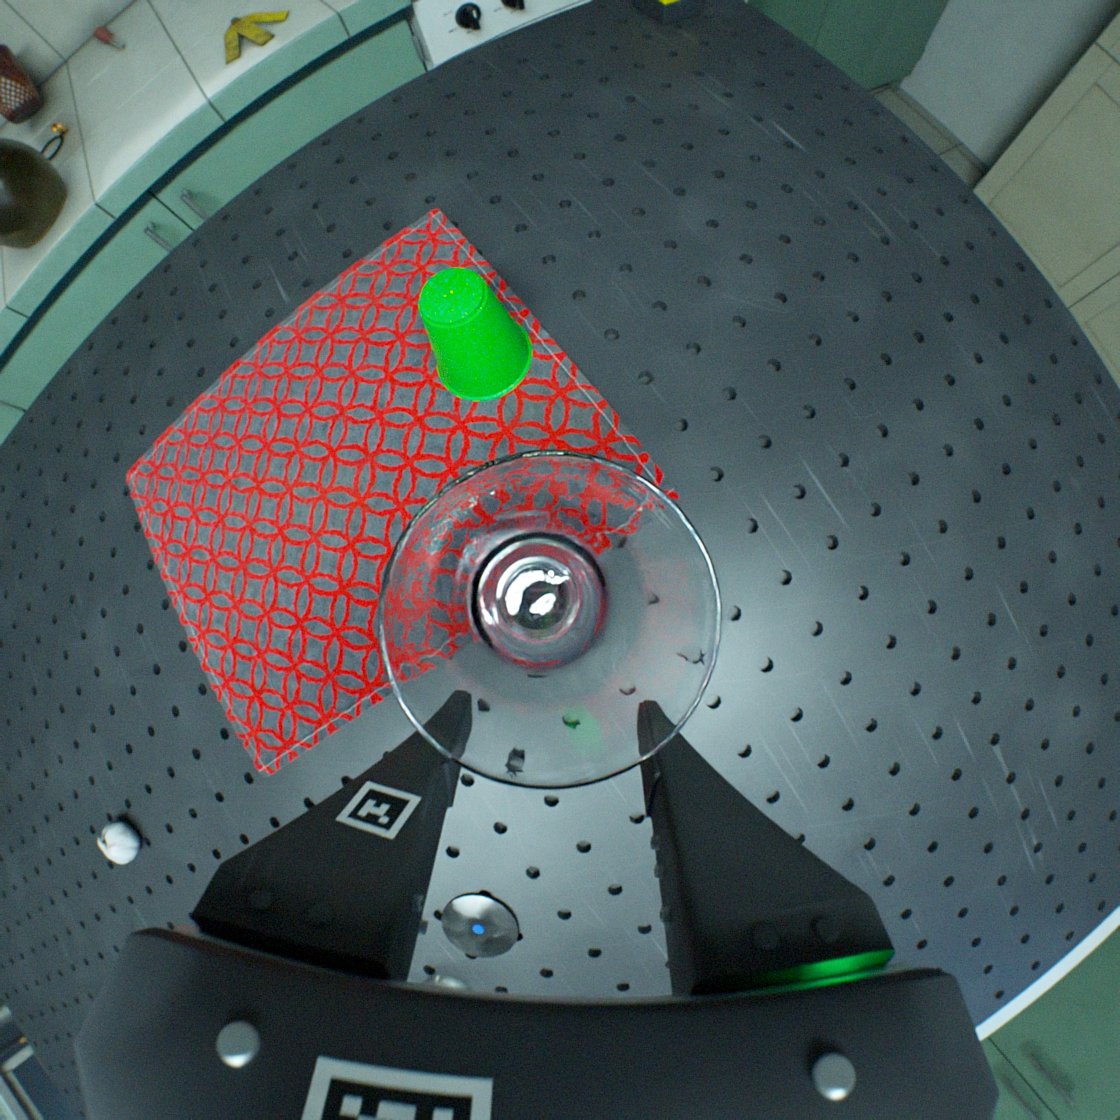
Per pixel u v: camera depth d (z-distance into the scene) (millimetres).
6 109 461
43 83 531
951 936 358
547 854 412
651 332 437
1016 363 396
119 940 453
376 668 436
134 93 472
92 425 507
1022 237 1031
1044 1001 660
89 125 480
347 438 455
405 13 527
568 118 467
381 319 462
